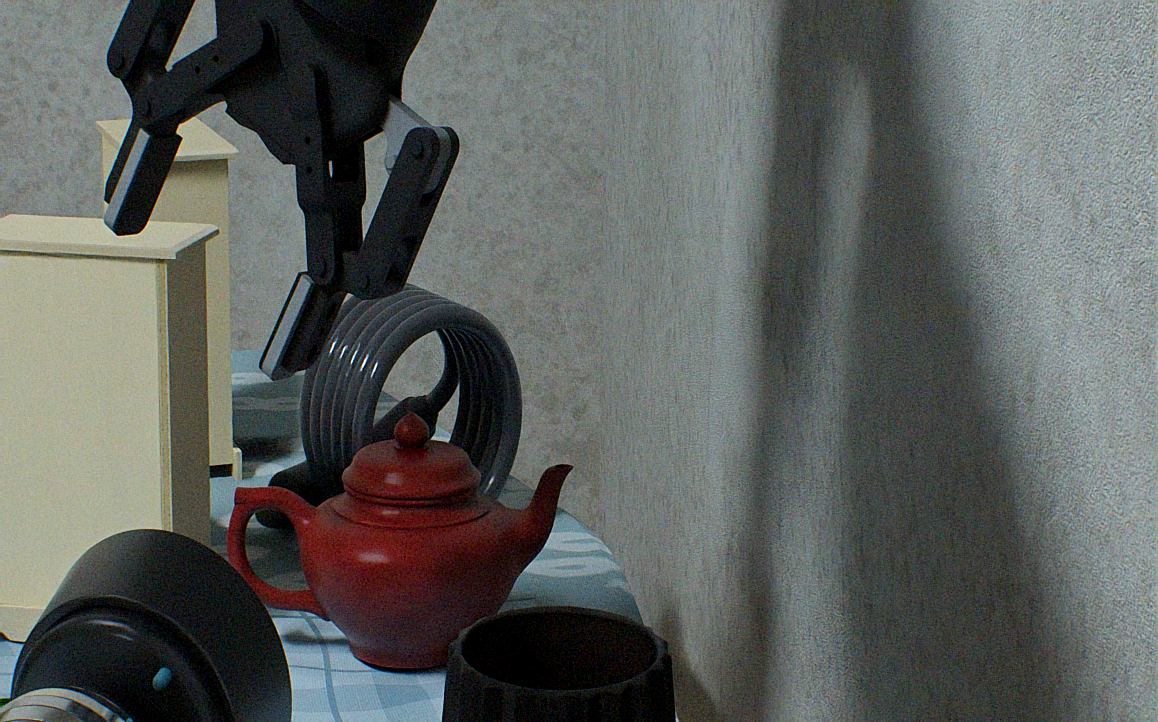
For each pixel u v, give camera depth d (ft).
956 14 2.375
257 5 2.828
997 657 2.256
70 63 5.042
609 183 5.144
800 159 3.138
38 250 3.241
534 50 5.164
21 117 5.052
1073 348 2.021
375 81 2.776
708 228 3.870
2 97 5.039
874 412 2.740
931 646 2.497
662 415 4.401
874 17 2.720
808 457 3.108
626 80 4.851
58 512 3.311
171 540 2.703
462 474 3.267
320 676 3.244
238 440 4.286
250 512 3.288
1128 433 1.887
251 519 3.880
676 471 4.238
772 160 3.328
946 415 2.429
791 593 3.228
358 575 3.178
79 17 5.025
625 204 4.887
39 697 2.474
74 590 2.648
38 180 5.084
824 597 3.019
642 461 4.675
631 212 4.797
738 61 3.584
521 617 2.500
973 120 2.319
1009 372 2.208
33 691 2.501
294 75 2.784
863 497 2.799
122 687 2.605
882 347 2.698
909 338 2.576
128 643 2.586
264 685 2.678
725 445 3.732
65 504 3.307
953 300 2.398
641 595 4.709
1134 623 1.878
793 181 3.185
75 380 3.271
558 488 3.322
